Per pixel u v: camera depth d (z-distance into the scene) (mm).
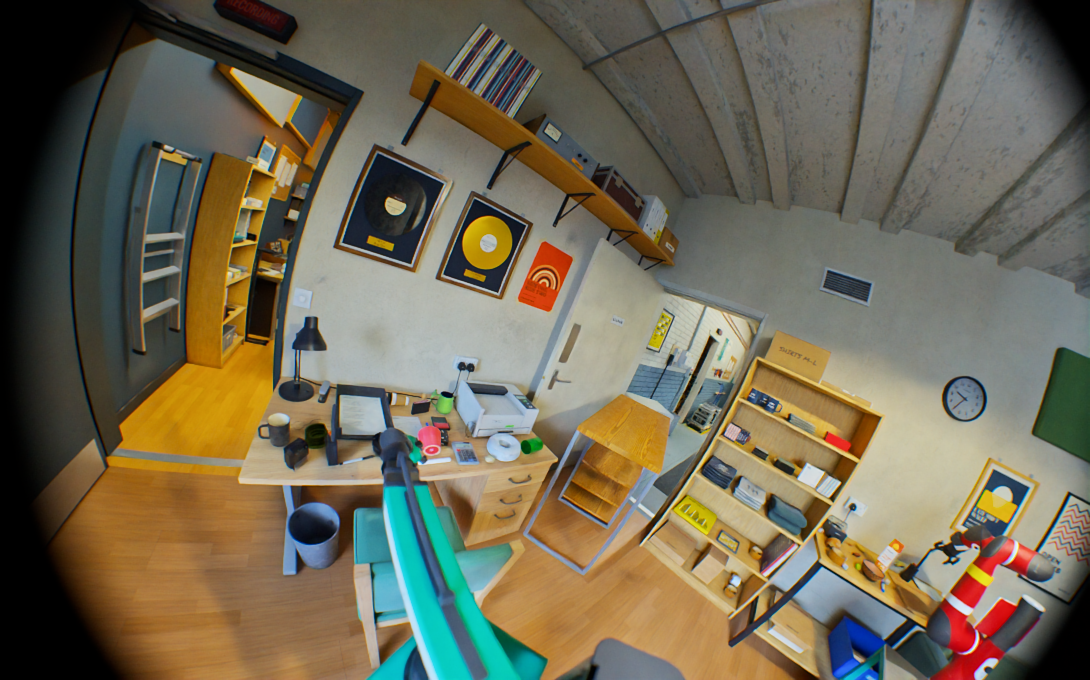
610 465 1980
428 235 1121
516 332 1722
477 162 1139
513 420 1375
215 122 581
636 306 2232
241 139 882
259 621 314
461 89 717
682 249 2378
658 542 1610
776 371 1607
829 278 1424
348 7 423
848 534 979
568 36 984
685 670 721
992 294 560
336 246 850
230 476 668
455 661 170
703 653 821
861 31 348
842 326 1335
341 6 405
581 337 1915
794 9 432
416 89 738
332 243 847
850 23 350
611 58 1122
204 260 865
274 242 1966
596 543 1607
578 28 918
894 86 412
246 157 1034
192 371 890
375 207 910
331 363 1001
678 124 1514
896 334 1048
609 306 1994
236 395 1067
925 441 795
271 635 305
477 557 489
